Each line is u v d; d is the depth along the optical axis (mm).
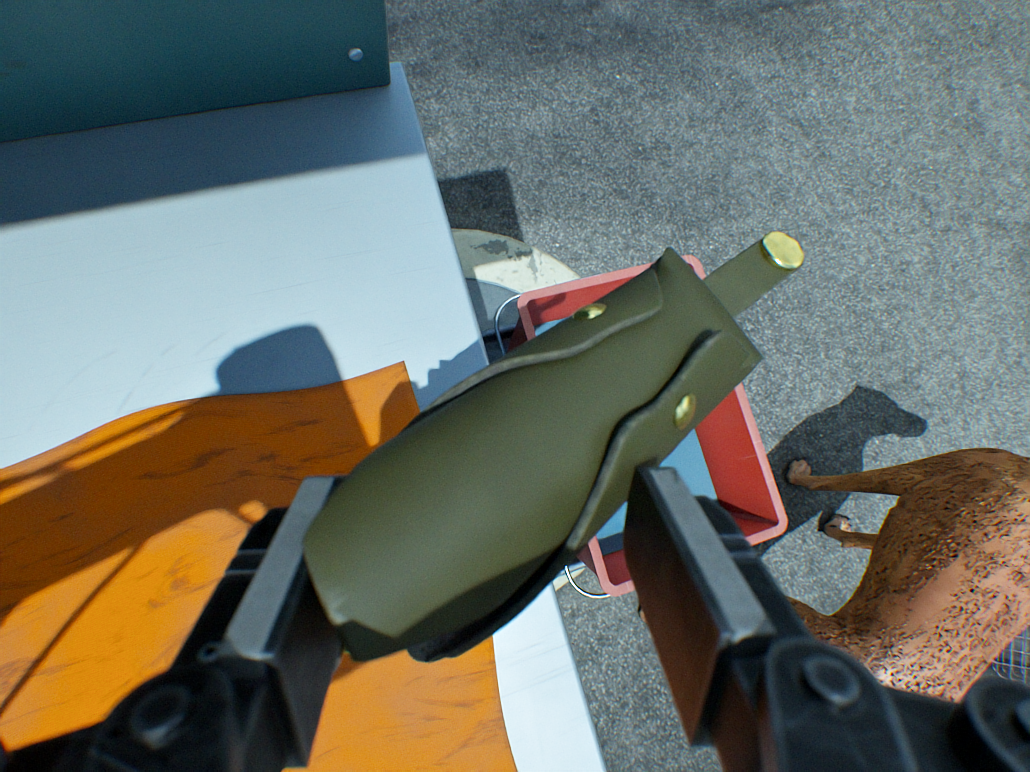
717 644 60
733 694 60
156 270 289
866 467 1401
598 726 1178
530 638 292
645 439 91
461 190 1330
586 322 101
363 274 309
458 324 314
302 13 263
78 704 250
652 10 1524
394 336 306
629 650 1217
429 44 1382
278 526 81
